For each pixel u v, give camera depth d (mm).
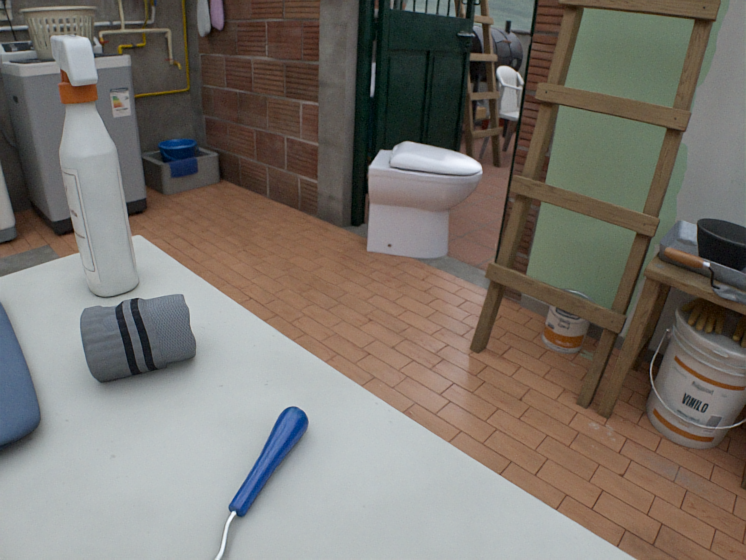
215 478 310
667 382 1345
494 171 3939
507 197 2004
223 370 409
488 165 4105
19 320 453
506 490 312
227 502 294
